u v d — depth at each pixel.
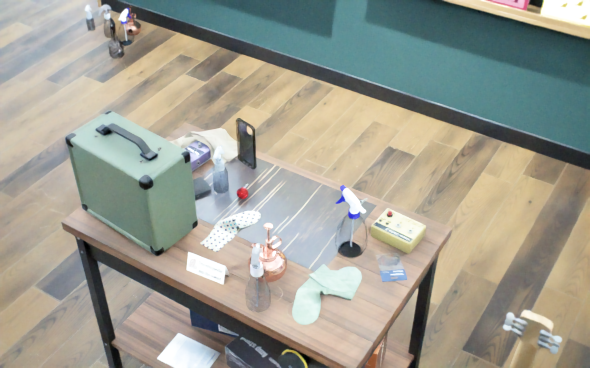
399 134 3.852
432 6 3.603
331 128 3.897
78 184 2.214
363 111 4.008
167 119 3.974
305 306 2.008
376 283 2.070
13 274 3.151
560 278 3.098
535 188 3.523
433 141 3.804
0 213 3.436
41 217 3.413
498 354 2.816
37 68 4.372
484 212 3.403
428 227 2.235
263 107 4.047
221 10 4.374
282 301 2.026
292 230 2.230
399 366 2.551
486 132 3.819
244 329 2.095
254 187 2.379
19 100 4.125
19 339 2.895
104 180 2.100
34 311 2.998
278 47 4.291
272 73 4.301
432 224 2.244
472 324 2.924
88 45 4.563
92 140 2.093
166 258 2.151
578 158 3.612
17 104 4.096
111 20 4.308
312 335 1.939
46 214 3.428
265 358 2.461
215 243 2.190
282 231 2.227
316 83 4.218
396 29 3.787
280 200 2.331
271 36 4.274
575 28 3.155
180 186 2.078
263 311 2.000
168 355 2.596
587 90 3.409
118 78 4.281
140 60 4.425
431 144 3.786
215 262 2.061
